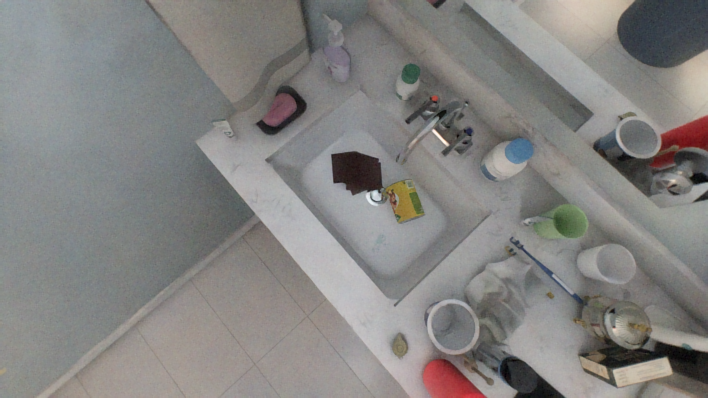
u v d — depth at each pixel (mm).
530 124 696
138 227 891
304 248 718
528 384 513
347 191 918
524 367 519
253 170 758
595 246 728
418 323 685
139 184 753
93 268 891
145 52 513
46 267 748
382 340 677
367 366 1447
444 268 712
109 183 682
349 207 908
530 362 671
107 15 435
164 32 510
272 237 1572
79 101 499
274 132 771
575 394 658
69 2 395
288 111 754
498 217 740
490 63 671
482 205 748
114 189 706
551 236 687
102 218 754
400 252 881
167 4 394
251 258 1548
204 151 767
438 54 751
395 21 792
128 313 1342
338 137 946
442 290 701
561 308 696
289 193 746
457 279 707
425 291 701
